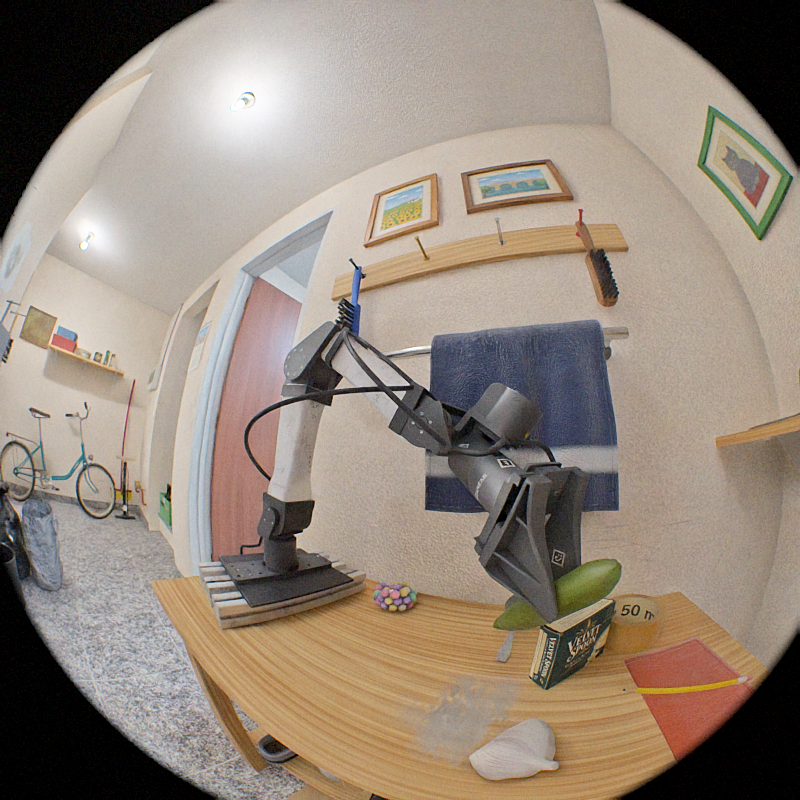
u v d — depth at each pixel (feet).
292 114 1.946
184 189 2.563
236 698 0.310
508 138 2.193
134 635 0.984
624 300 1.350
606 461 0.975
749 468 0.707
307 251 5.048
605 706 0.275
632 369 1.259
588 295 1.468
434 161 2.549
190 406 3.600
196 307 5.667
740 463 0.761
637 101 0.818
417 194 2.374
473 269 1.878
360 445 1.895
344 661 0.680
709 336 1.016
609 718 0.213
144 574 2.417
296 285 6.130
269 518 1.143
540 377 1.223
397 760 0.220
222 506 3.491
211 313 4.208
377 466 1.797
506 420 0.871
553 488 0.648
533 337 1.251
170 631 1.539
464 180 2.126
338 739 0.276
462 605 1.218
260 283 4.474
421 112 2.168
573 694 0.395
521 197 1.808
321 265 2.739
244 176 2.827
